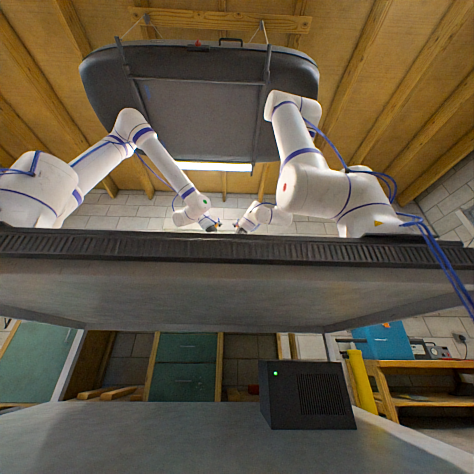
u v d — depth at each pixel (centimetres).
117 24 162.8
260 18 143.7
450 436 143.1
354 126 233.6
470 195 260.0
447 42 155.3
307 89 130.3
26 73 177.0
